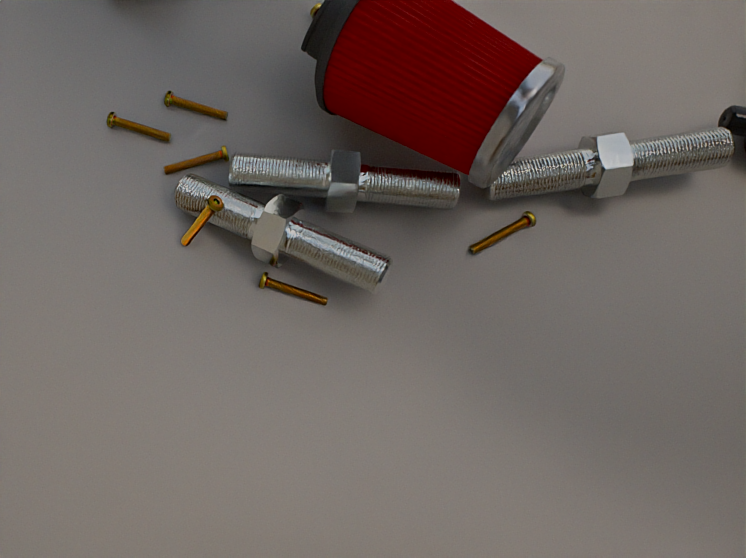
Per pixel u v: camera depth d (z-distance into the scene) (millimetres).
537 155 382
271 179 378
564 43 424
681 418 360
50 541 356
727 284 378
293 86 423
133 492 361
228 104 422
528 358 372
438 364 373
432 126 340
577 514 349
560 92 415
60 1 448
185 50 434
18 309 391
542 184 377
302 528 353
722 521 345
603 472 354
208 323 385
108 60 434
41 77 433
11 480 366
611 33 424
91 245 400
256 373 376
